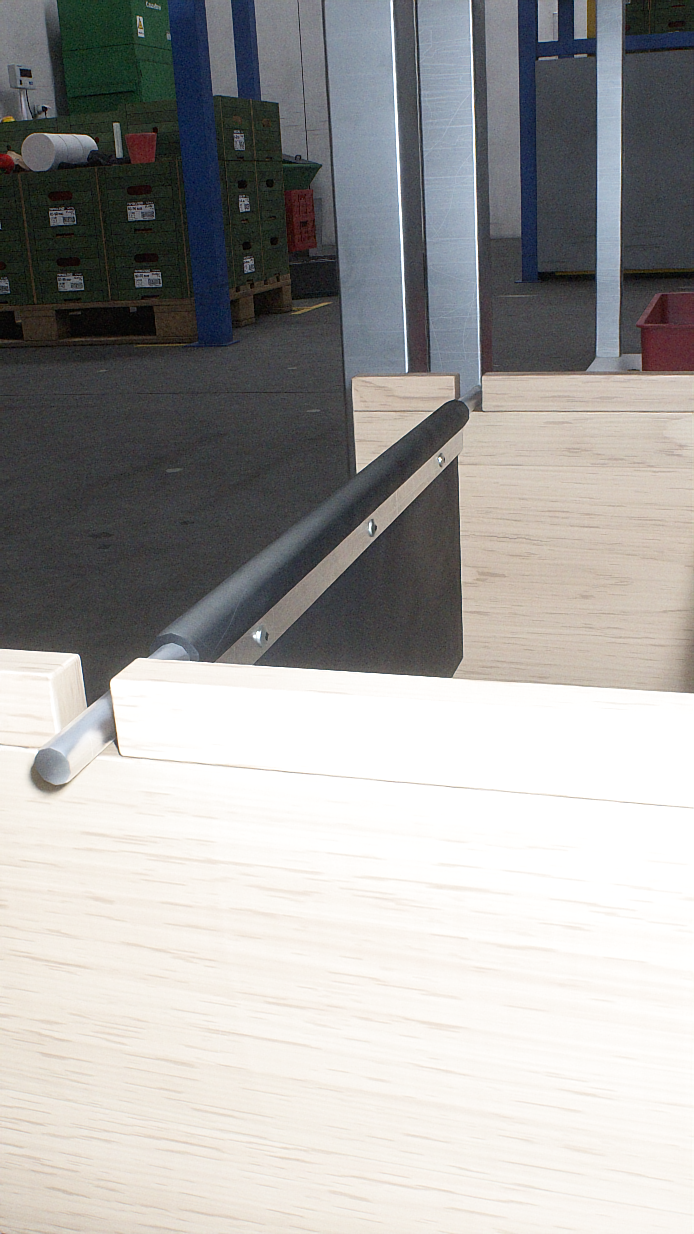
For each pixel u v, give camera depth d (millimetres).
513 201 9885
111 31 8054
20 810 239
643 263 5501
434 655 498
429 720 205
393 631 433
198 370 3448
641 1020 213
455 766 207
